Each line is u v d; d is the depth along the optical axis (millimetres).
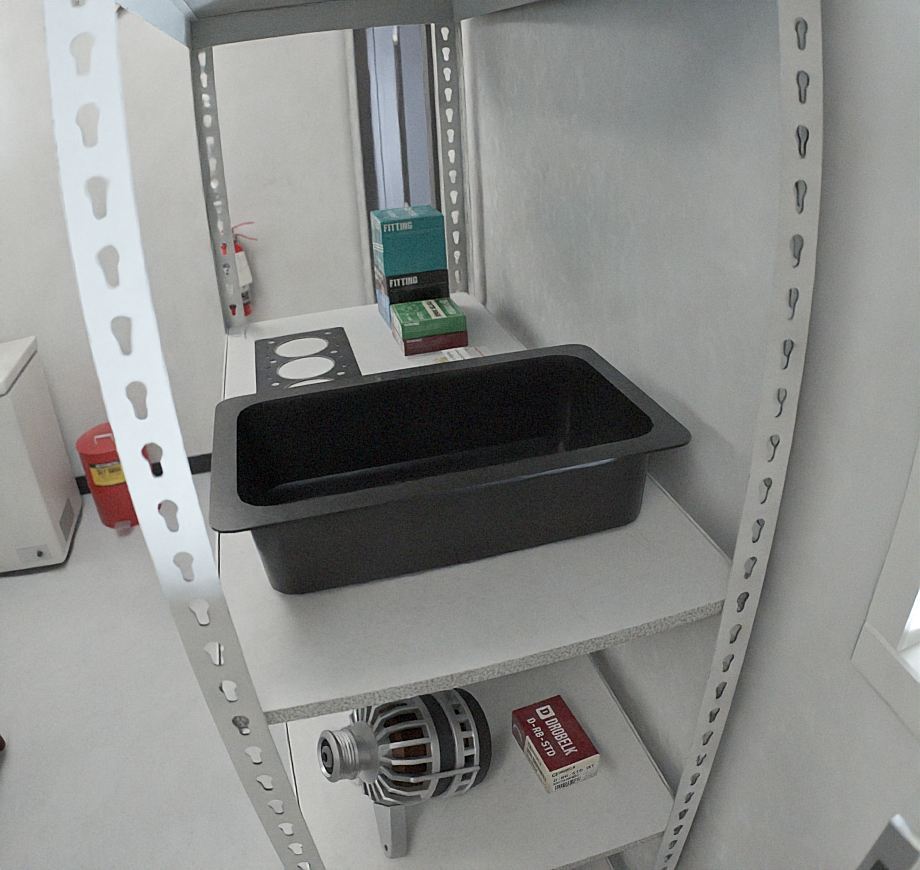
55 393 2917
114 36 288
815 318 501
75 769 1774
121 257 340
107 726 1940
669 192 667
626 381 736
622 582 620
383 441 788
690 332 685
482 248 1318
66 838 1551
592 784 842
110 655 2223
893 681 447
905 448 428
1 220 2515
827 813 537
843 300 466
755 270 563
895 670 445
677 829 778
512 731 923
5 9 2128
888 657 453
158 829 1623
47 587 2540
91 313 347
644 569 633
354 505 558
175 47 2445
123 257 340
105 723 1950
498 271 1250
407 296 1188
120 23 2322
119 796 1707
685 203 644
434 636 574
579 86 800
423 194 2624
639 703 949
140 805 1688
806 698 570
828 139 437
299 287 3053
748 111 517
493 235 1240
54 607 2434
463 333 1109
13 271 2627
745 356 602
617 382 734
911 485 419
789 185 428
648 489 747
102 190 2615
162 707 2028
